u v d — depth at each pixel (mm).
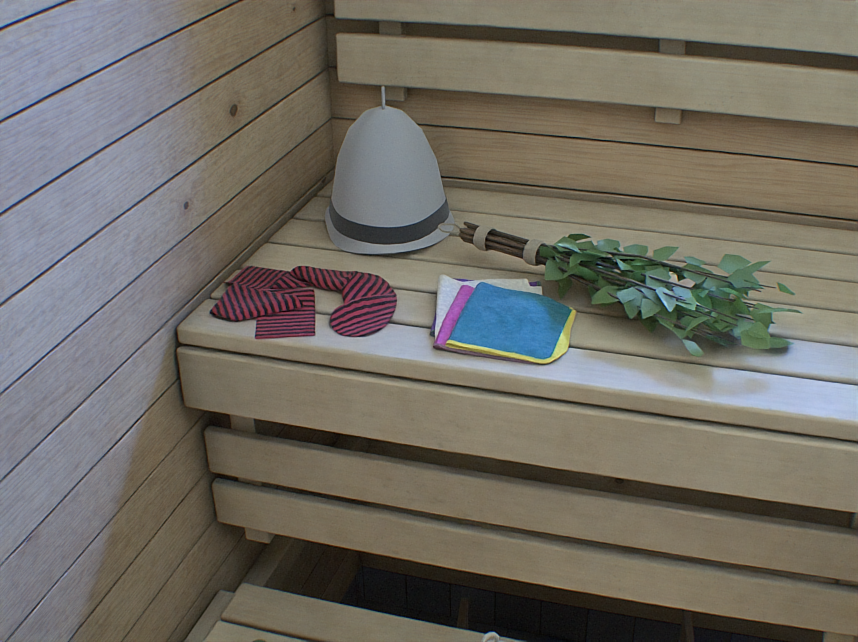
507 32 1790
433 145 1921
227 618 1643
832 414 1282
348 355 1438
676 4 1645
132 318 1403
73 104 1219
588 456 1389
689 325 1384
